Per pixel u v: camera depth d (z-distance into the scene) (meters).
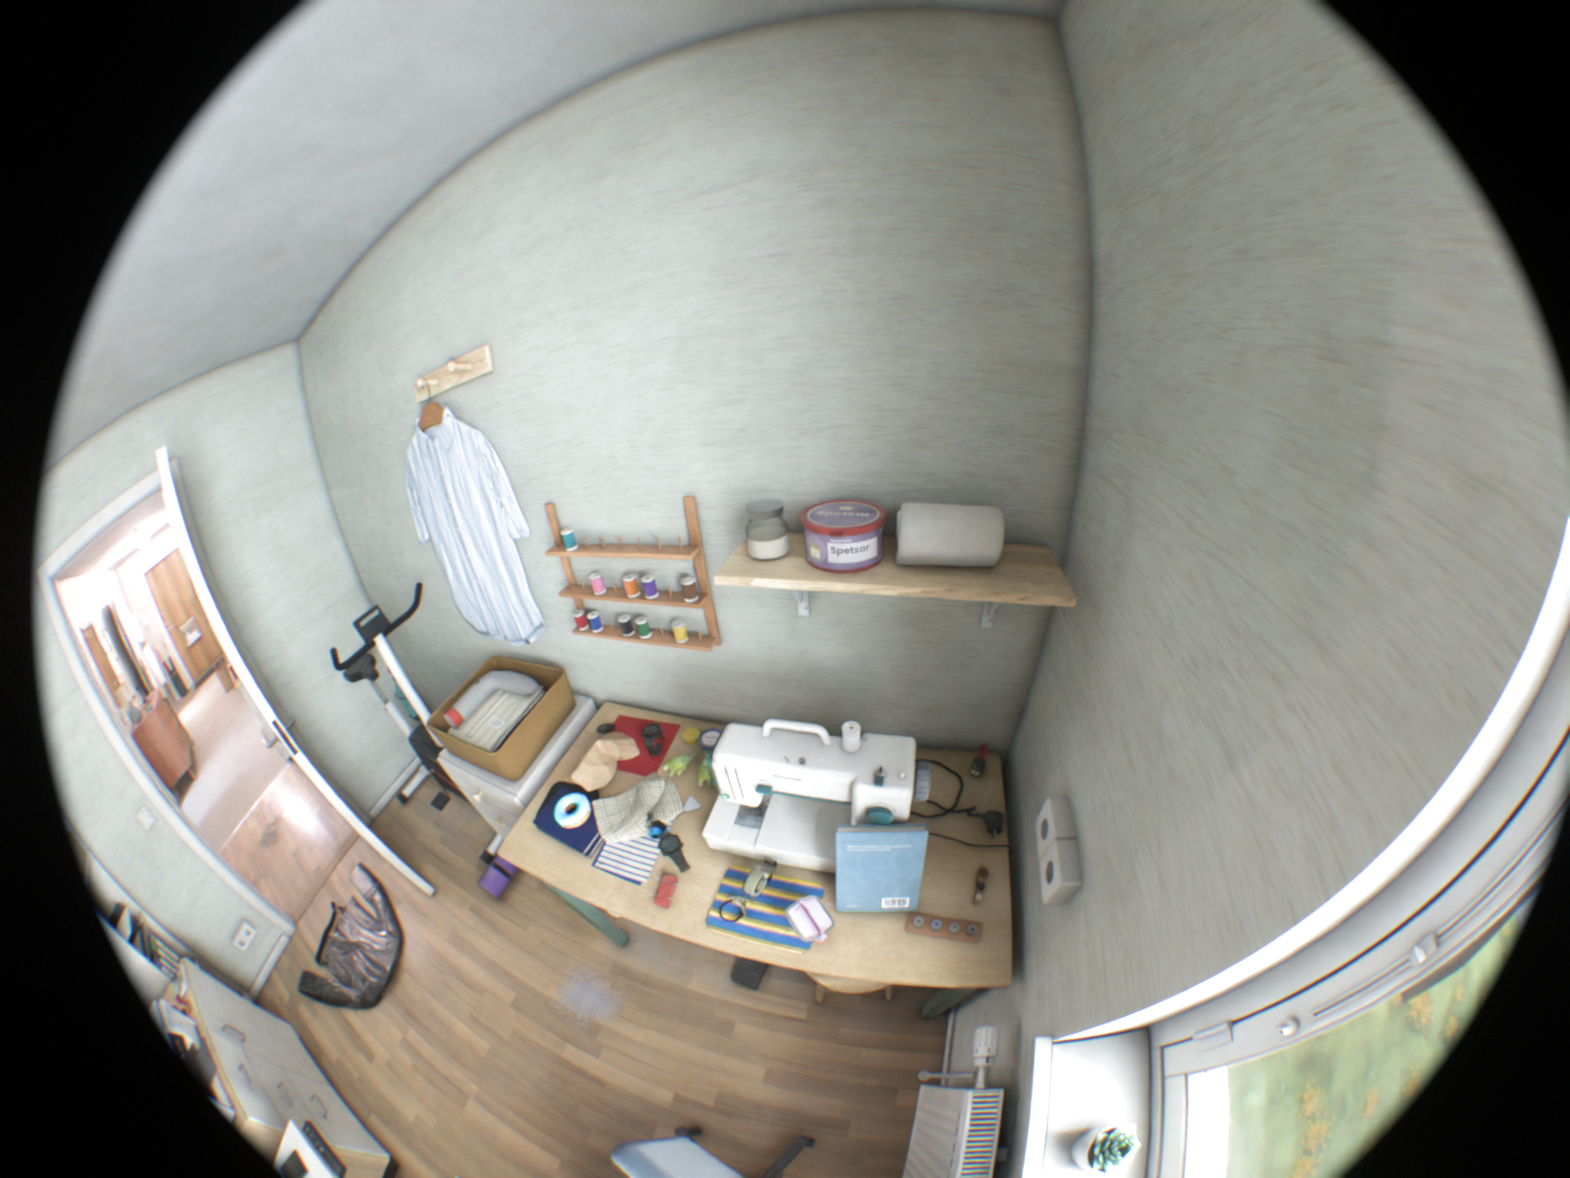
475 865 1.380
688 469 0.869
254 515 0.847
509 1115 0.506
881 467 0.787
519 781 1.013
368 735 1.513
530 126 0.479
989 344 0.632
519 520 0.962
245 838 0.905
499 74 0.276
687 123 0.490
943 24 0.301
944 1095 0.497
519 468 0.954
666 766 1.039
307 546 1.169
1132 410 0.473
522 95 0.373
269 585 0.962
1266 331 0.191
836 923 0.721
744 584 0.739
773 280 0.648
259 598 0.907
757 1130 0.649
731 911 0.745
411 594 1.391
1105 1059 0.319
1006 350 0.630
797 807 0.898
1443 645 0.060
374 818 1.442
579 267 0.673
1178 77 0.120
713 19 0.311
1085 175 0.422
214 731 1.490
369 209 0.455
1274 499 0.223
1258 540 0.248
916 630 0.949
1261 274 0.171
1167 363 0.365
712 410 0.795
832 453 0.794
